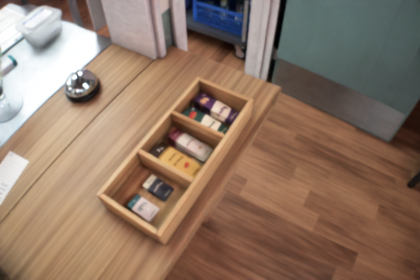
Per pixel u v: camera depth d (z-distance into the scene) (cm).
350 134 167.8
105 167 53.5
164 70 69.1
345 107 165.3
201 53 211.7
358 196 143.6
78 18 198.5
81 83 61.1
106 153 55.4
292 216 138.6
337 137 166.6
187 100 59.2
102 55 73.1
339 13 129.4
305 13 140.1
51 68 70.8
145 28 65.1
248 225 136.5
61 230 45.8
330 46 144.8
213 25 204.3
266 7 150.7
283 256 126.8
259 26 163.1
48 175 52.2
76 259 42.9
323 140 165.5
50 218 47.0
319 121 173.9
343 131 169.2
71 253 43.4
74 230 45.9
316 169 154.2
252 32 168.7
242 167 155.7
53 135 57.9
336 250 127.0
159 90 65.2
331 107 171.6
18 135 57.9
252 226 136.2
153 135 52.6
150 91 65.1
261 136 167.7
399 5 109.0
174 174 47.8
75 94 61.2
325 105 173.3
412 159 155.8
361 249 126.3
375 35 125.7
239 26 193.3
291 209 140.9
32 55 74.5
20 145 56.3
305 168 154.7
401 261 120.4
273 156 159.6
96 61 71.7
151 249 44.5
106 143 56.8
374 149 161.0
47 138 57.4
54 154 55.1
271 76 197.1
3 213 46.9
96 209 48.4
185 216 48.0
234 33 200.1
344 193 145.0
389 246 125.8
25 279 39.9
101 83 66.9
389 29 119.3
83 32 79.8
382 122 156.0
